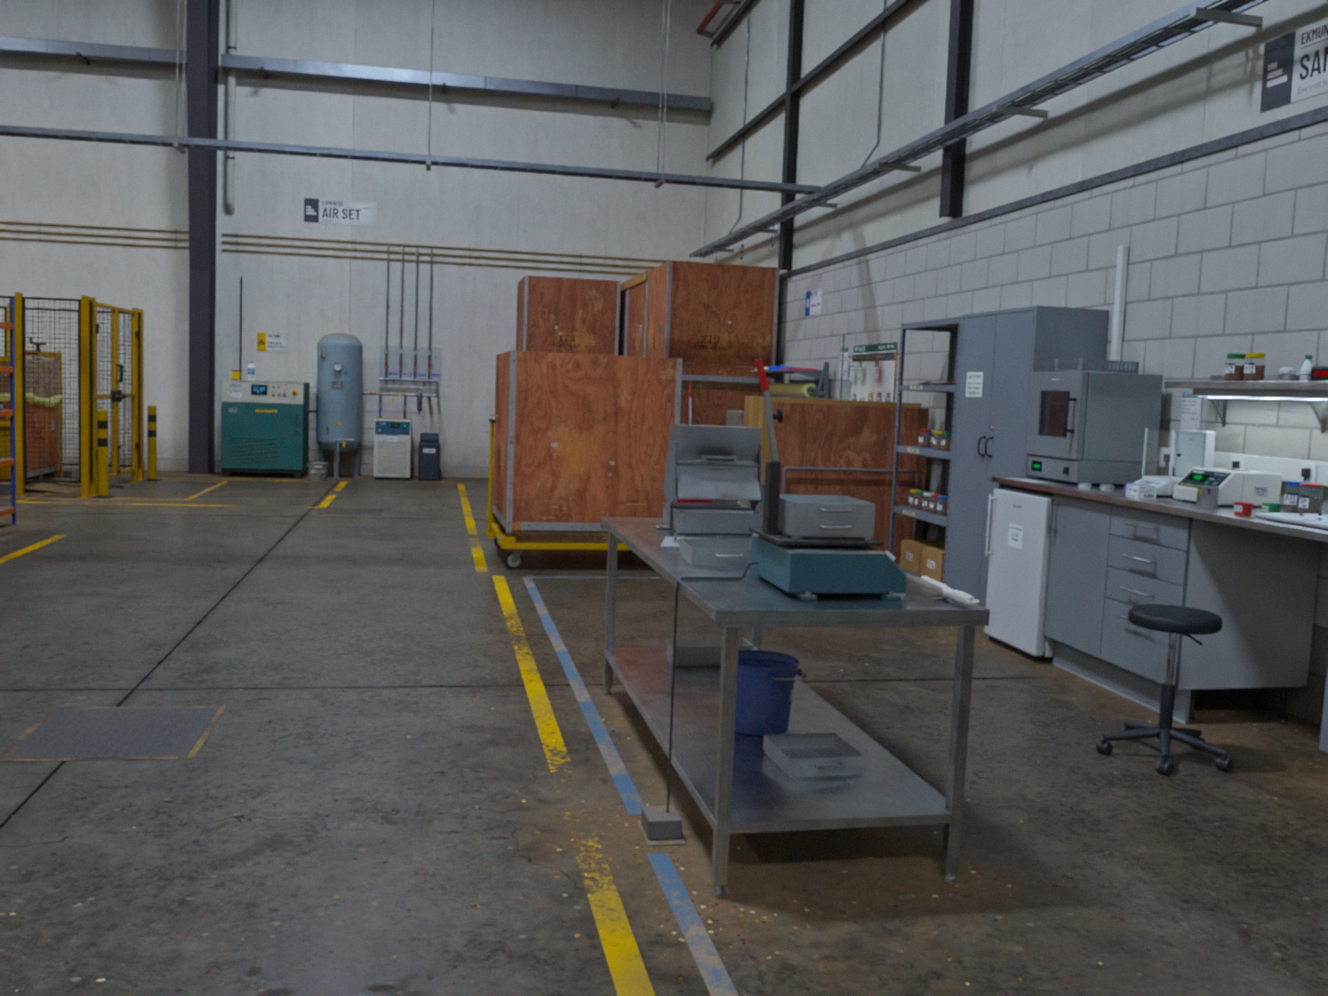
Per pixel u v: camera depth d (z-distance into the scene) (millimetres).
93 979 2366
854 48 10291
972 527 6901
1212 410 5436
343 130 14870
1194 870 3176
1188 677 4661
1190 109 5624
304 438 14527
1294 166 4920
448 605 6598
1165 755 4012
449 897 2840
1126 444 5696
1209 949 2704
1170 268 5771
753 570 3351
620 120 15597
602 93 15217
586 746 4099
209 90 14464
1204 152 5499
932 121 8626
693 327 11988
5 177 14090
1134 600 4938
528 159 15396
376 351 15235
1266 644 4725
